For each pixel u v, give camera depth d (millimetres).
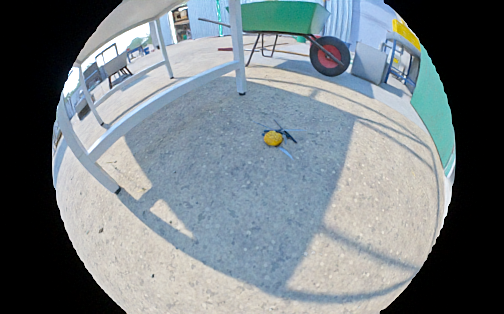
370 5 1287
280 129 589
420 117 774
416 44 436
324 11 700
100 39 320
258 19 871
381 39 1944
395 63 1527
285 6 669
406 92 1187
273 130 597
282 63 1350
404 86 1392
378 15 1394
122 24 402
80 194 395
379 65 923
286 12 715
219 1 3579
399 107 830
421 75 588
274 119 672
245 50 1925
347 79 1105
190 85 533
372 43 2235
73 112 2005
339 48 861
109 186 385
